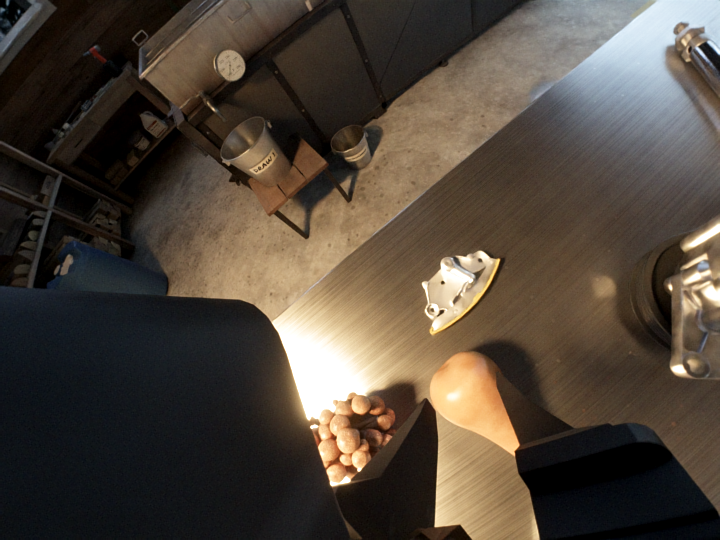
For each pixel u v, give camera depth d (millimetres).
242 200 1932
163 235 2223
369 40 1316
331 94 1435
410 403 278
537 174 316
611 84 319
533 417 80
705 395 185
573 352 238
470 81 1558
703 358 155
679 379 197
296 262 1522
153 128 2466
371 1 1173
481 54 1617
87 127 2083
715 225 155
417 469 107
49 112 2116
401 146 1555
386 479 93
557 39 1439
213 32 965
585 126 313
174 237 2132
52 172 2013
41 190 1834
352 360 318
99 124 2131
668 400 195
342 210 1536
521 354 256
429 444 120
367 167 1589
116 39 2069
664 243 214
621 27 1302
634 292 231
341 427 224
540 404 233
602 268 253
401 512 90
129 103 2475
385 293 334
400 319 316
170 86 1015
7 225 1762
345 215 1514
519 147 338
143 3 2003
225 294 1647
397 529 85
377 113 1691
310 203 1651
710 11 298
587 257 262
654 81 297
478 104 1468
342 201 1561
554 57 1397
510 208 314
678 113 272
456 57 1689
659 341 210
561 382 233
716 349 157
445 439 252
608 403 212
